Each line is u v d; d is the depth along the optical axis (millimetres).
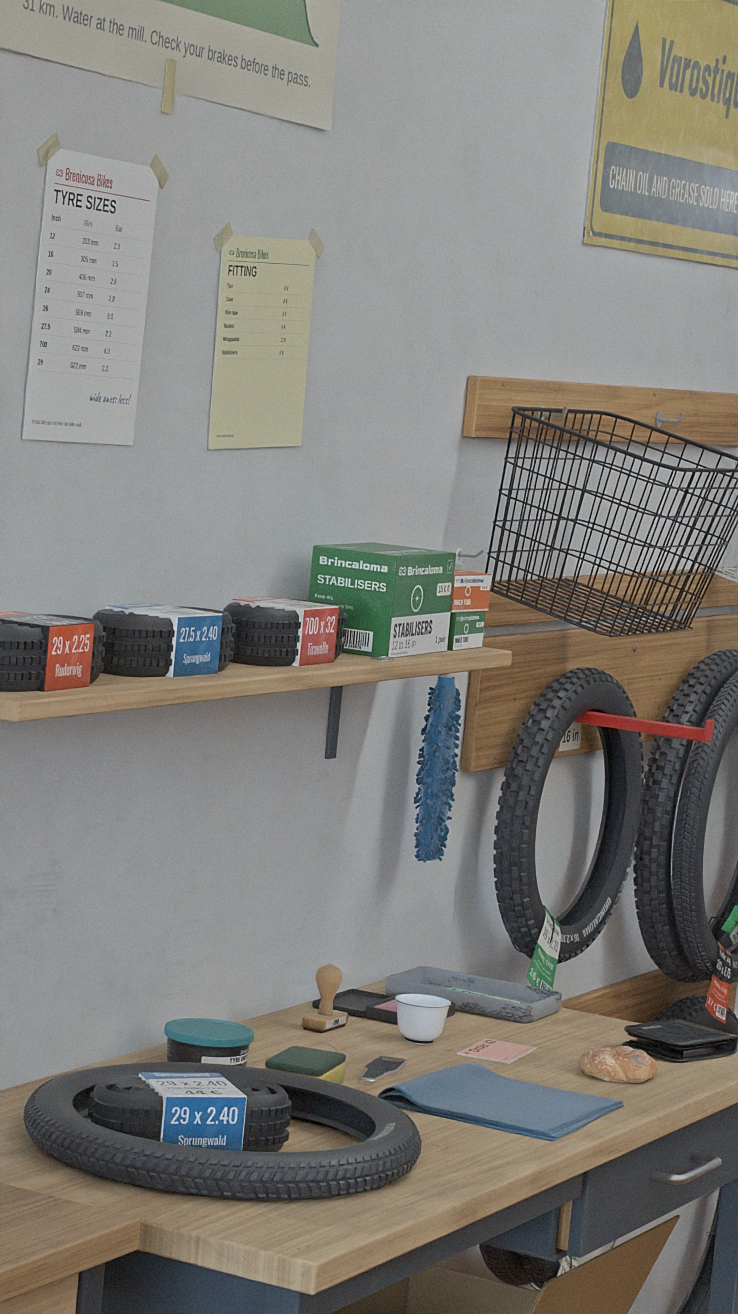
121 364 3407
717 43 4698
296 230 3700
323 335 3788
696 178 4695
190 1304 2947
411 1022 3749
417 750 4147
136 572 3492
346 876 4019
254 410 3664
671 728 4363
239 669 3461
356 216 3820
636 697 4712
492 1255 4398
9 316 3219
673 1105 3577
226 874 3752
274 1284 2872
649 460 4036
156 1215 2954
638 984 4864
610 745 4607
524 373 4281
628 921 4846
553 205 4292
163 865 3623
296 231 3700
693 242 4716
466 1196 3119
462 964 4351
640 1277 3863
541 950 4350
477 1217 3140
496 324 4188
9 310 3218
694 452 4834
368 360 3893
